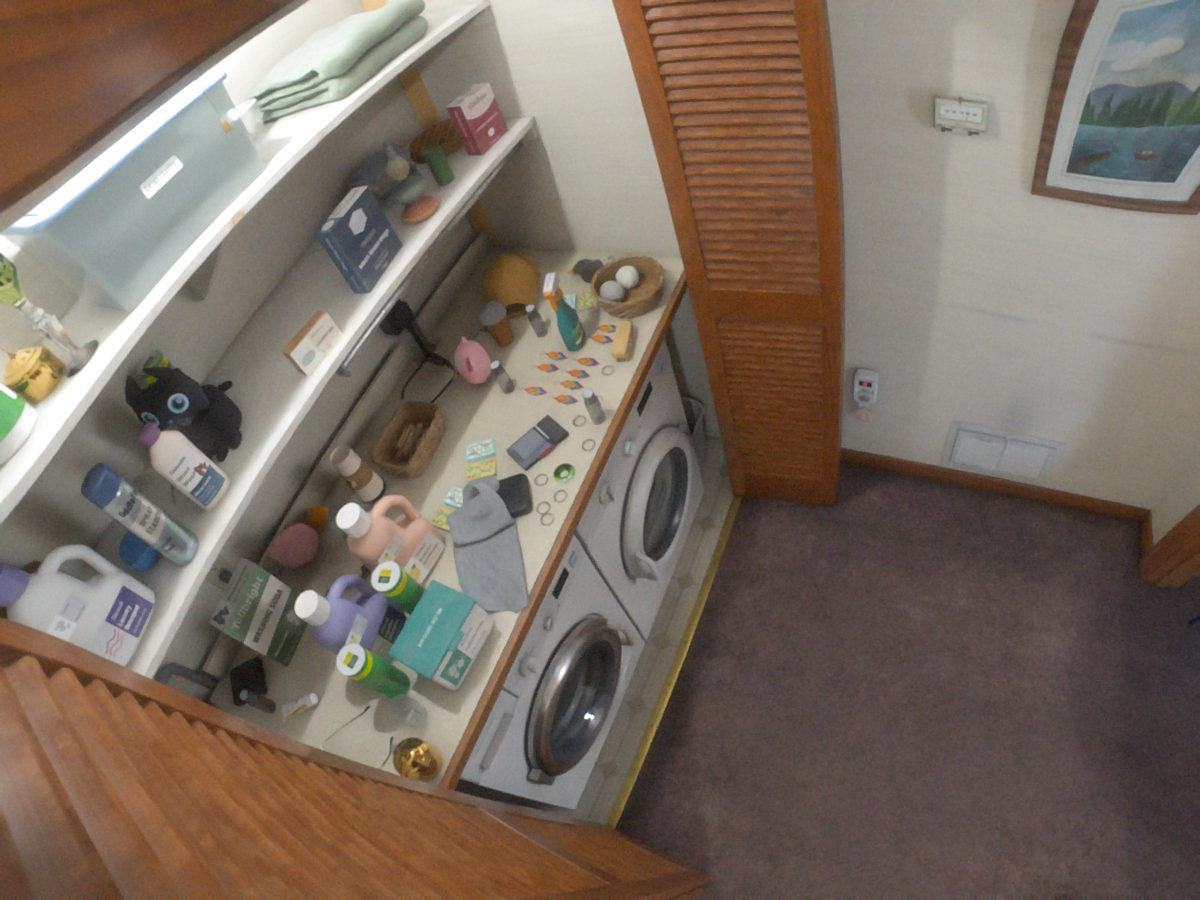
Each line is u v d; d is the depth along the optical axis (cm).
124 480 86.4
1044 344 148.2
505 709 133.2
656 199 168.3
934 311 158.9
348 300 129.2
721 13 98.2
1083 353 143.2
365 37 106.6
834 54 113.4
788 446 202.2
